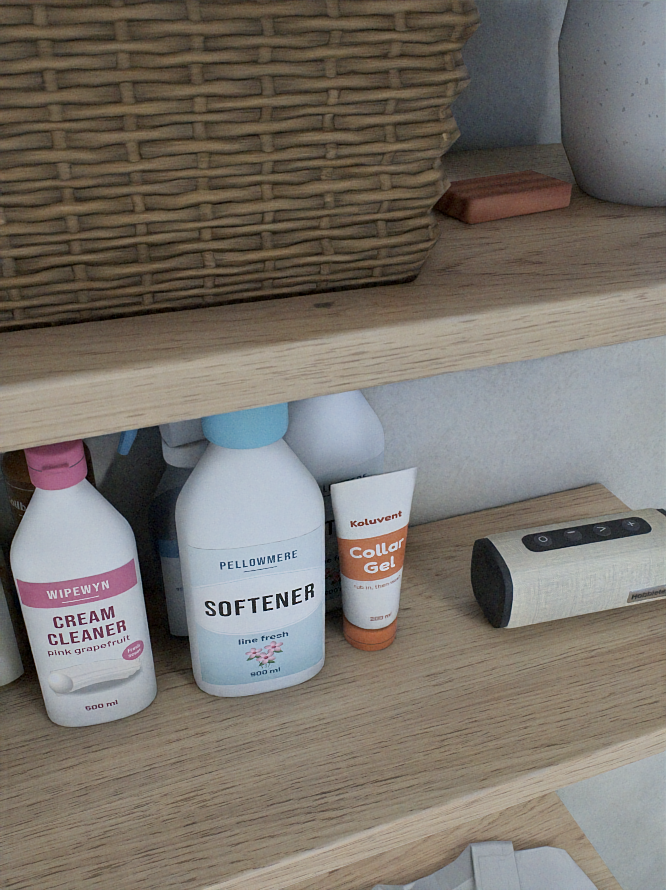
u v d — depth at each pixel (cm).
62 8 29.1
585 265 42.6
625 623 69.8
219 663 60.8
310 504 56.4
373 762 58.2
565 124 51.6
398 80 34.0
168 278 35.7
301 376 35.6
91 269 34.5
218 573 56.6
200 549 55.6
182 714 61.6
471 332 37.6
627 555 67.6
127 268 34.9
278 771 57.5
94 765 57.9
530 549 67.1
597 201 52.3
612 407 83.1
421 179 37.1
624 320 40.5
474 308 37.8
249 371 34.6
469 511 83.1
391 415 74.0
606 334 40.5
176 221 34.3
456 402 75.8
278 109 33.2
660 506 93.2
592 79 47.8
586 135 50.0
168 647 67.3
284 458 54.9
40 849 52.7
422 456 77.5
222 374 34.3
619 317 40.3
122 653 58.2
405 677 64.7
